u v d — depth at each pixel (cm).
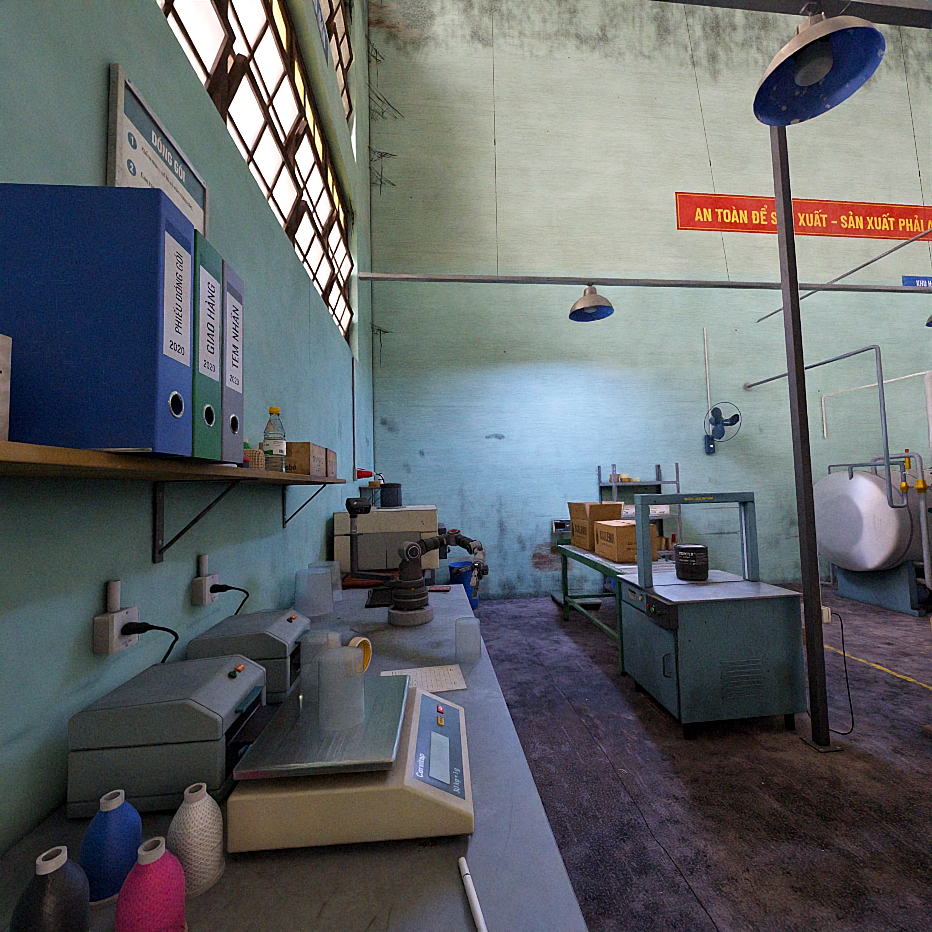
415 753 67.0
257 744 64.4
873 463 403.7
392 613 156.6
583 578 508.0
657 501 246.4
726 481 533.3
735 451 536.8
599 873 143.1
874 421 558.9
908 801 170.2
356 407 378.9
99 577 79.8
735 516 531.7
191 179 111.9
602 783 186.4
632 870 143.8
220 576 126.2
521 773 73.7
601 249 534.7
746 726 226.3
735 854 148.7
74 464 44.9
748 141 564.5
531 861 56.3
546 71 541.4
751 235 556.8
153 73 98.8
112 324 50.6
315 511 234.1
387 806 58.7
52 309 50.0
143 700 68.9
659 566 308.7
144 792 65.8
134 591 89.2
